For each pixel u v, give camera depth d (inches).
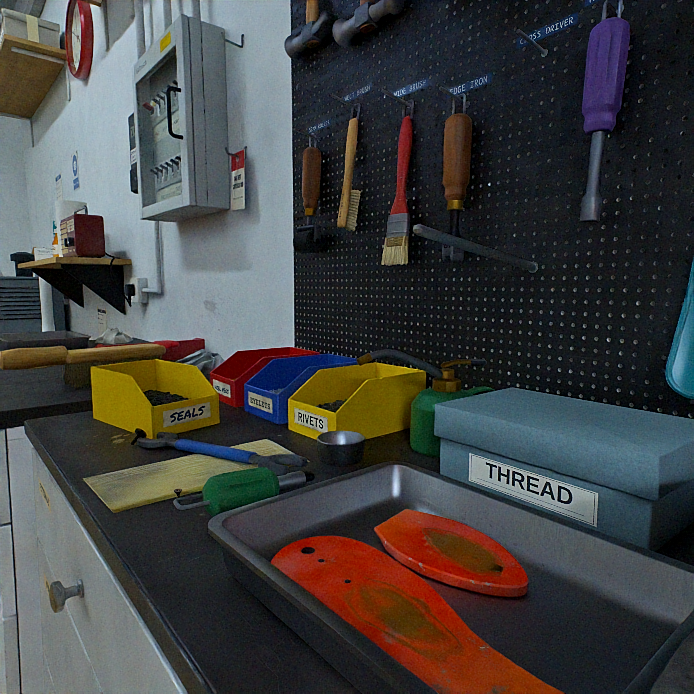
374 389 25.29
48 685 28.63
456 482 16.22
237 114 46.35
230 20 46.04
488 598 12.33
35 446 26.04
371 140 31.14
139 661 14.01
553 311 22.75
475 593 12.52
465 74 25.53
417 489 17.17
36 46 88.56
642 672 8.44
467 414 18.81
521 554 14.18
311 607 9.98
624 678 9.95
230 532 12.96
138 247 71.01
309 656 10.64
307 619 10.52
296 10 36.19
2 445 31.25
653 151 19.30
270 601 11.71
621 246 20.37
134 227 71.71
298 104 36.82
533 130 22.92
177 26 45.21
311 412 25.29
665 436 15.88
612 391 21.03
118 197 76.44
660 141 19.10
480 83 24.87
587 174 21.21
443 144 27.04
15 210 139.55
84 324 99.89
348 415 24.33
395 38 29.04
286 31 39.39
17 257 110.12
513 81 23.53
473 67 25.15
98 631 17.86
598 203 19.77
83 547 19.04
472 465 19.00
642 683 8.22
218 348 53.17
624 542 12.57
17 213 139.88
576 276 22.15
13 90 108.49
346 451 21.38
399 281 30.11
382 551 14.42
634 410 19.10
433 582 12.95
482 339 25.80
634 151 19.80
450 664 9.78
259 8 42.15
